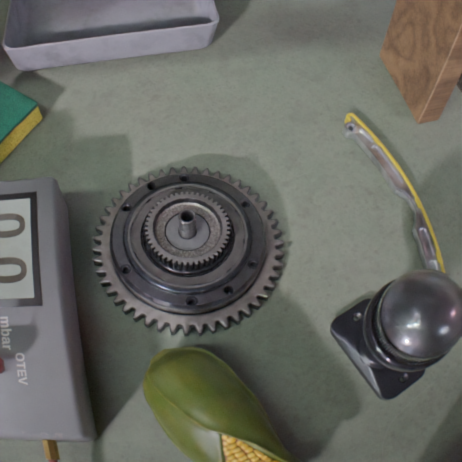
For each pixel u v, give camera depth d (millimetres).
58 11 570
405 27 475
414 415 278
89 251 375
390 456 255
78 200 406
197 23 560
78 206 402
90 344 321
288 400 296
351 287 359
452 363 306
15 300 288
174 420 244
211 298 330
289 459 225
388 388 292
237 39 549
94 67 513
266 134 462
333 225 398
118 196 412
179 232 356
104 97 486
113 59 519
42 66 501
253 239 364
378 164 434
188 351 283
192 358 273
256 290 349
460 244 382
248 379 308
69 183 417
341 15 587
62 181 418
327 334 332
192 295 331
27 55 482
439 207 409
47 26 551
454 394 286
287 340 330
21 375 251
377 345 255
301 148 452
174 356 276
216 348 325
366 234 392
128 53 513
